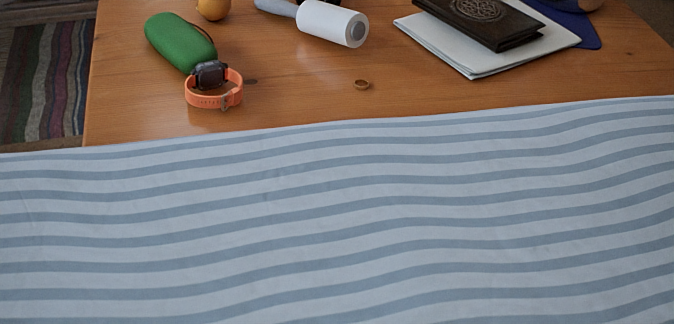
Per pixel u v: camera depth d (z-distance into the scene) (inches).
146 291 21.53
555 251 23.74
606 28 46.21
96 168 25.83
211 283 22.00
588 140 28.84
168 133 34.60
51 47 76.08
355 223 24.43
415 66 40.58
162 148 27.11
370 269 22.80
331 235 23.93
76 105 67.87
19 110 66.75
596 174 27.19
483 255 23.49
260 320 21.03
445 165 27.07
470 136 28.61
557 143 28.53
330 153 27.20
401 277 22.50
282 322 21.02
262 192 25.34
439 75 40.00
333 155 27.12
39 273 21.73
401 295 21.91
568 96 39.26
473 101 38.21
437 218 24.83
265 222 24.22
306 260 23.01
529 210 25.40
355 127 28.93
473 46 42.05
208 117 35.77
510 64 40.62
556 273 22.91
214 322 20.84
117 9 44.24
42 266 21.97
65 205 24.18
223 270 22.45
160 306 21.12
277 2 43.46
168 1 45.29
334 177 26.15
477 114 30.26
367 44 42.17
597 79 40.94
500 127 29.20
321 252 23.31
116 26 42.53
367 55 41.19
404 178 26.37
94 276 21.83
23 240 22.77
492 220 24.90
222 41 41.59
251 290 21.90
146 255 22.71
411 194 25.74
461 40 42.53
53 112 66.78
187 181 25.55
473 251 23.61
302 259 23.03
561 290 22.31
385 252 23.40
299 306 21.53
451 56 40.77
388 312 21.40
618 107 31.06
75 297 21.10
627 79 41.24
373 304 21.66
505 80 40.07
